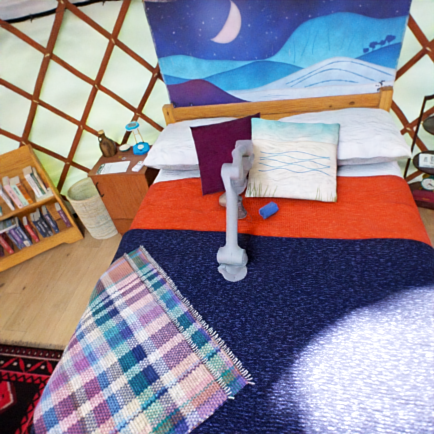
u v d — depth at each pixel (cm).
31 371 194.3
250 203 179.1
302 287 135.2
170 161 203.4
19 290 242.9
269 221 166.8
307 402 104.5
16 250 253.7
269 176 169.4
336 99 209.4
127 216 247.9
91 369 122.5
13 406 180.9
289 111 219.8
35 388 186.4
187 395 110.6
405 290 127.3
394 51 189.0
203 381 112.9
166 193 197.5
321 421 100.2
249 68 210.7
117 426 107.1
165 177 211.6
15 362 200.0
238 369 114.5
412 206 162.8
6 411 179.6
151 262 157.3
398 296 125.9
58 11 197.2
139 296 143.0
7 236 255.4
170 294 141.8
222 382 112.2
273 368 113.7
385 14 178.6
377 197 167.5
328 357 113.5
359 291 129.9
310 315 125.8
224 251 137.5
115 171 222.5
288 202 175.0
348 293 130.0
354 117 189.8
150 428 105.1
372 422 98.0
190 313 133.5
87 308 146.3
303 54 199.0
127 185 226.5
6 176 233.5
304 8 184.0
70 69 219.2
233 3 188.2
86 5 199.7
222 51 205.9
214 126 183.3
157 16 199.3
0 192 226.3
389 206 161.7
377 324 119.3
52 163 259.4
